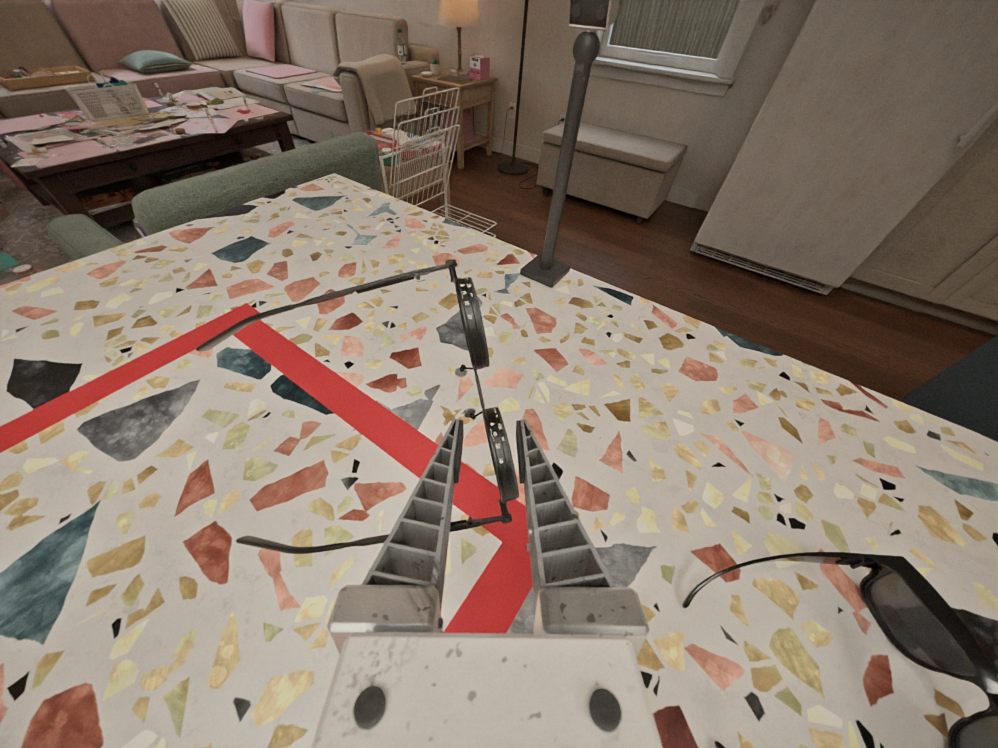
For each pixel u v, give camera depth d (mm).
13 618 254
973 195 1574
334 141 942
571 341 471
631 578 287
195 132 2088
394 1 3141
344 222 660
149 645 247
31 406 370
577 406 400
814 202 1743
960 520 331
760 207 1875
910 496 345
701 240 2129
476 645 77
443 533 119
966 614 280
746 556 302
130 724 221
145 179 2355
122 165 1906
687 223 2565
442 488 138
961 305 1802
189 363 418
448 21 2582
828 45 1441
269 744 218
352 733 65
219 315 476
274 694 233
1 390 382
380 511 314
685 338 484
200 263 553
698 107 2391
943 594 289
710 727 231
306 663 244
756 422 396
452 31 3009
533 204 2668
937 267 1767
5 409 367
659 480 345
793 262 1933
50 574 272
